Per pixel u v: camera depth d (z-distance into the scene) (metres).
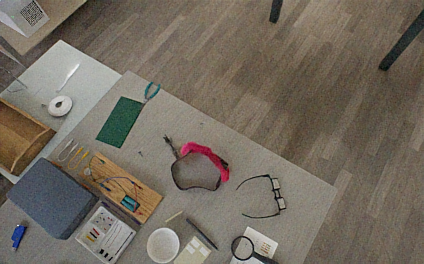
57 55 1.293
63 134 1.120
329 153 1.767
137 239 0.895
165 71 2.085
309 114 1.888
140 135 1.049
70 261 0.876
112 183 0.960
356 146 1.780
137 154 1.018
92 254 0.882
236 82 2.019
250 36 2.194
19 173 1.049
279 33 2.195
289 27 2.216
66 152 1.032
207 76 2.051
